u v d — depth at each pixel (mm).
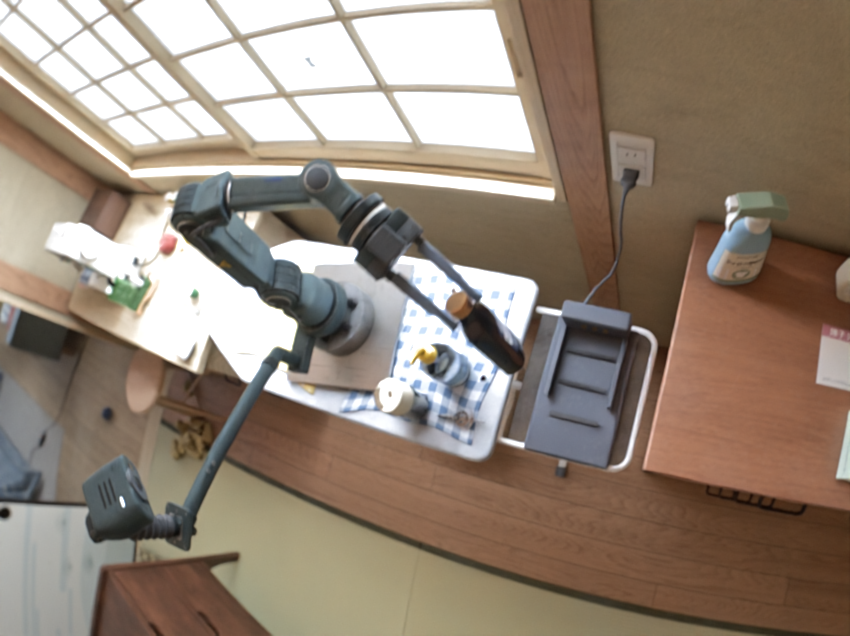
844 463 651
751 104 504
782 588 1434
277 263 580
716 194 710
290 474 1514
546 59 486
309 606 1390
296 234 1175
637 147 631
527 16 422
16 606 627
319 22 458
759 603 1423
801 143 545
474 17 474
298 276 615
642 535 1483
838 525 1483
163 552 1400
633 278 1119
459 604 1417
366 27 490
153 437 1533
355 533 1468
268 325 818
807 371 707
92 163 830
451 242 1128
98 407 1563
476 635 1391
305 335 706
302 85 614
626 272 1093
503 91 597
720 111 529
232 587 1387
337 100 658
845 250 761
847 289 697
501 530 1483
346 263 836
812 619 1404
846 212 657
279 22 461
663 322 1382
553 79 519
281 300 590
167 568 1014
